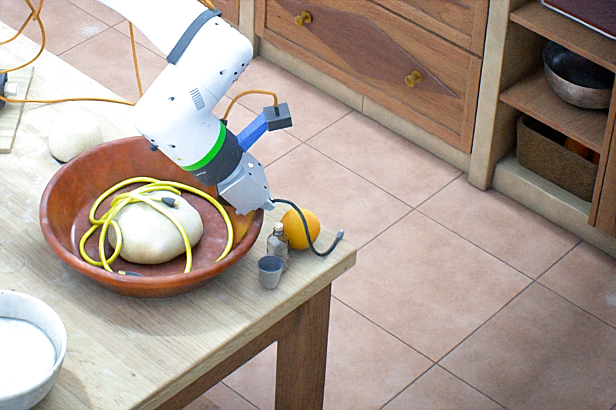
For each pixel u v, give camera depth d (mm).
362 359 3745
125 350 2616
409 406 3618
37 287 2739
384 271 3998
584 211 4052
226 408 3618
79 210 2877
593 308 3876
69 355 2605
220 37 2599
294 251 2817
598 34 3841
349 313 3875
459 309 3882
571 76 4114
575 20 3876
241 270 2777
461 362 3732
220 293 2729
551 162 4112
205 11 2626
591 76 4117
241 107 4564
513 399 3630
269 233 2857
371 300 3912
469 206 4204
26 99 3143
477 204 4210
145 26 2639
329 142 4431
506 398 3633
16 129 3098
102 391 2539
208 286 2743
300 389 2988
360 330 3826
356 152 4395
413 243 4085
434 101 4260
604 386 3656
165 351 2614
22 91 3185
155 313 2688
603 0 3926
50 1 5018
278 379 3029
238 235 2809
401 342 3791
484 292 3931
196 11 2621
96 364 2589
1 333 2569
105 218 2838
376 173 4320
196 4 2636
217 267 2655
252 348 2823
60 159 3010
